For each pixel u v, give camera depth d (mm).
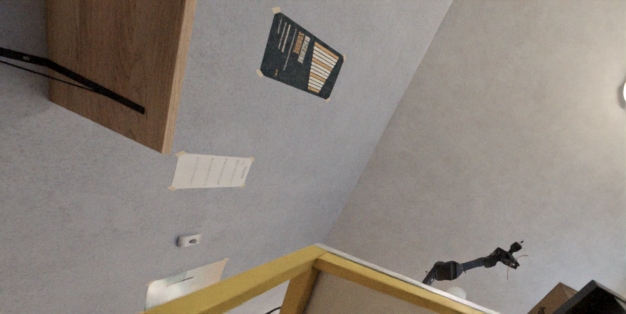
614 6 1739
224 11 773
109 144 751
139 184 882
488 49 1846
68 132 669
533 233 2560
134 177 857
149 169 878
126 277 1062
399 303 504
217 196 1175
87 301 992
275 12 887
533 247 2637
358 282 442
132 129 642
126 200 881
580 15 1760
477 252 2660
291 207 1713
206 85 858
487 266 1097
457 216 2465
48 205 727
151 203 955
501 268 2758
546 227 2529
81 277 920
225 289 289
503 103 2011
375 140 2082
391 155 2190
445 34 1803
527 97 1992
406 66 1766
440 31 1795
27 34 534
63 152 685
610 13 1757
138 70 584
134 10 534
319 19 1035
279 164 1368
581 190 2353
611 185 2333
